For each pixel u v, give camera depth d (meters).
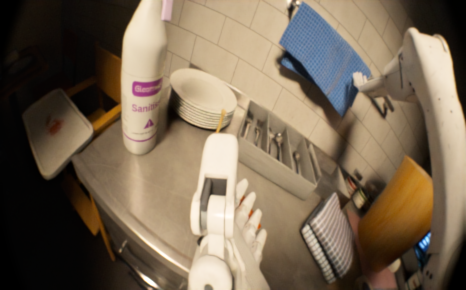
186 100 0.378
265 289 0.083
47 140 0.251
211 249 0.056
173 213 0.244
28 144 0.429
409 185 0.247
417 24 0.238
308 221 0.333
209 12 0.520
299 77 0.550
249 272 0.072
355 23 0.390
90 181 0.184
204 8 0.516
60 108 0.345
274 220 0.331
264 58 0.555
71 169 0.790
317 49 0.421
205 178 0.065
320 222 0.286
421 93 0.109
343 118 0.561
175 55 0.626
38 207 0.420
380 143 0.540
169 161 0.312
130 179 0.240
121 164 0.247
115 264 0.655
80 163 0.188
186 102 0.391
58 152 0.267
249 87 0.618
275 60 0.547
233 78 0.618
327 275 0.252
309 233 0.302
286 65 0.503
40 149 0.217
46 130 0.260
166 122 0.385
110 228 0.316
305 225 0.345
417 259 0.317
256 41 0.534
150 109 0.247
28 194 0.375
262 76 0.586
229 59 0.587
